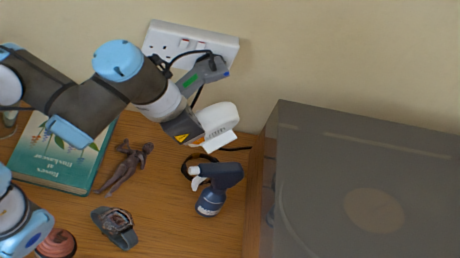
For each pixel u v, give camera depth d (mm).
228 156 1652
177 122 1275
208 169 1433
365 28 1481
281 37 1507
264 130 1571
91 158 1532
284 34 1501
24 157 1496
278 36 1505
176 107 1268
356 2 1436
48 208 1471
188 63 1526
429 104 1627
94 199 1507
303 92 1616
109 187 1533
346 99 1626
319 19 1470
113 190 1511
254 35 1506
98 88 1172
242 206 1580
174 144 1638
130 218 1433
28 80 1179
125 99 1186
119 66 1157
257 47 1528
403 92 1604
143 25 1499
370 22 1470
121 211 1439
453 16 1451
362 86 1596
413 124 1674
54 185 1493
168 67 1228
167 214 1525
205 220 1538
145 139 1628
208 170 1432
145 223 1501
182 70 1583
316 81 1591
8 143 1541
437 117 1655
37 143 1523
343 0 1434
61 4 1469
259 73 1580
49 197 1486
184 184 1580
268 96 1629
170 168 1597
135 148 1607
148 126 1651
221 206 1526
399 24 1471
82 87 1184
